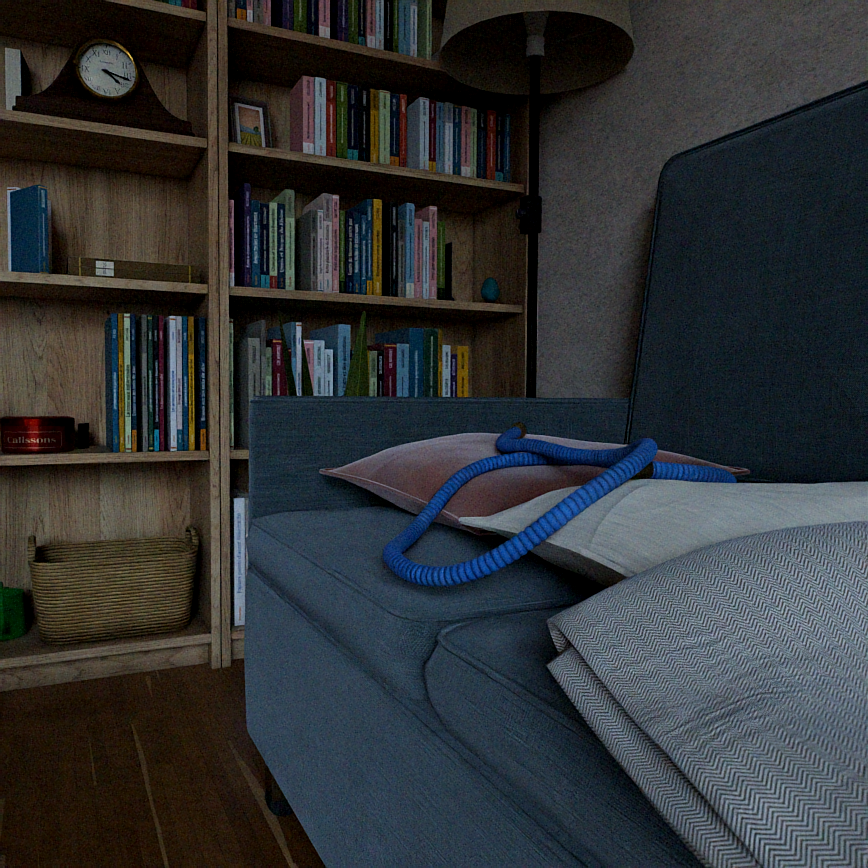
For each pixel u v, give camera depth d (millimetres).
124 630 1678
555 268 2033
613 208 1821
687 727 336
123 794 1181
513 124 2074
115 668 1678
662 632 399
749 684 357
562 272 2006
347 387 1472
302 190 2025
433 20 2196
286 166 1814
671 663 381
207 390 1720
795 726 321
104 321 1860
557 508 628
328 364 1841
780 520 509
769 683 357
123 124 1646
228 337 1707
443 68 1769
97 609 1647
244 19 1717
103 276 1615
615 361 1822
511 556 627
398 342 1987
